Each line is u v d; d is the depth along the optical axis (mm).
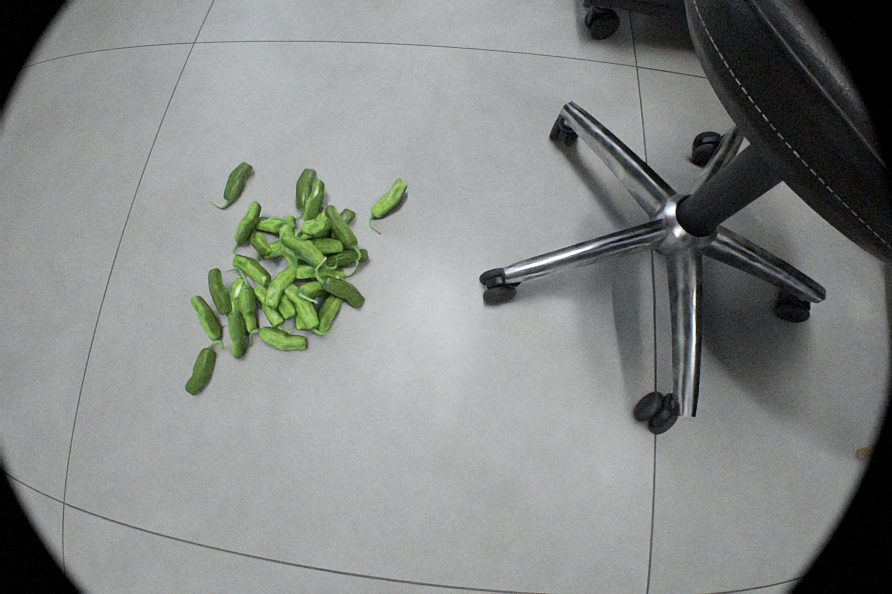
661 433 531
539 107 713
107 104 743
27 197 692
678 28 767
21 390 593
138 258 651
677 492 543
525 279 545
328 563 528
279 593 517
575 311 615
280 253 628
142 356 607
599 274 630
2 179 708
